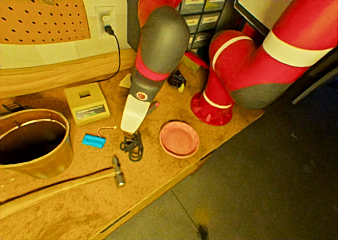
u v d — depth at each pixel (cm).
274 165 179.6
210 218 137.1
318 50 32.0
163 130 68.2
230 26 126.2
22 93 67.5
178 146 66.2
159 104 78.9
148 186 56.2
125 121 41.8
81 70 74.7
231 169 167.1
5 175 51.6
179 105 81.0
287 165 182.8
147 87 36.7
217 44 51.2
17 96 67.4
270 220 145.7
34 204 48.3
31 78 65.3
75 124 64.7
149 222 127.5
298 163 187.3
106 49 79.4
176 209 136.4
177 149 65.5
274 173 173.7
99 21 68.2
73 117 61.5
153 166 60.6
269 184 165.2
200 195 146.5
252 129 204.7
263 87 39.7
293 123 225.4
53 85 71.9
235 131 77.8
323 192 172.5
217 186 154.1
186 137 69.6
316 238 147.2
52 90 72.2
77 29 63.8
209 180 156.1
